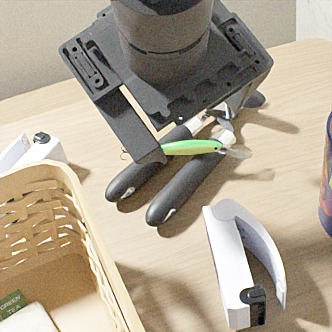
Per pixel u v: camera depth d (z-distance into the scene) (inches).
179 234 17.85
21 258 17.30
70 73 47.11
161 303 16.12
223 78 13.90
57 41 44.53
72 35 44.53
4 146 22.39
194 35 11.14
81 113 23.11
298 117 20.91
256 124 20.99
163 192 18.03
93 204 19.35
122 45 12.61
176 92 13.63
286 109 21.34
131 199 19.25
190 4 9.73
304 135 20.17
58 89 44.00
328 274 15.89
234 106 17.05
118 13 10.49
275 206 18.04
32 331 15.39
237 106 16.79
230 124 20.52
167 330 15.45
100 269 14.39
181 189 18.11
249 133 20.69
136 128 14.43
